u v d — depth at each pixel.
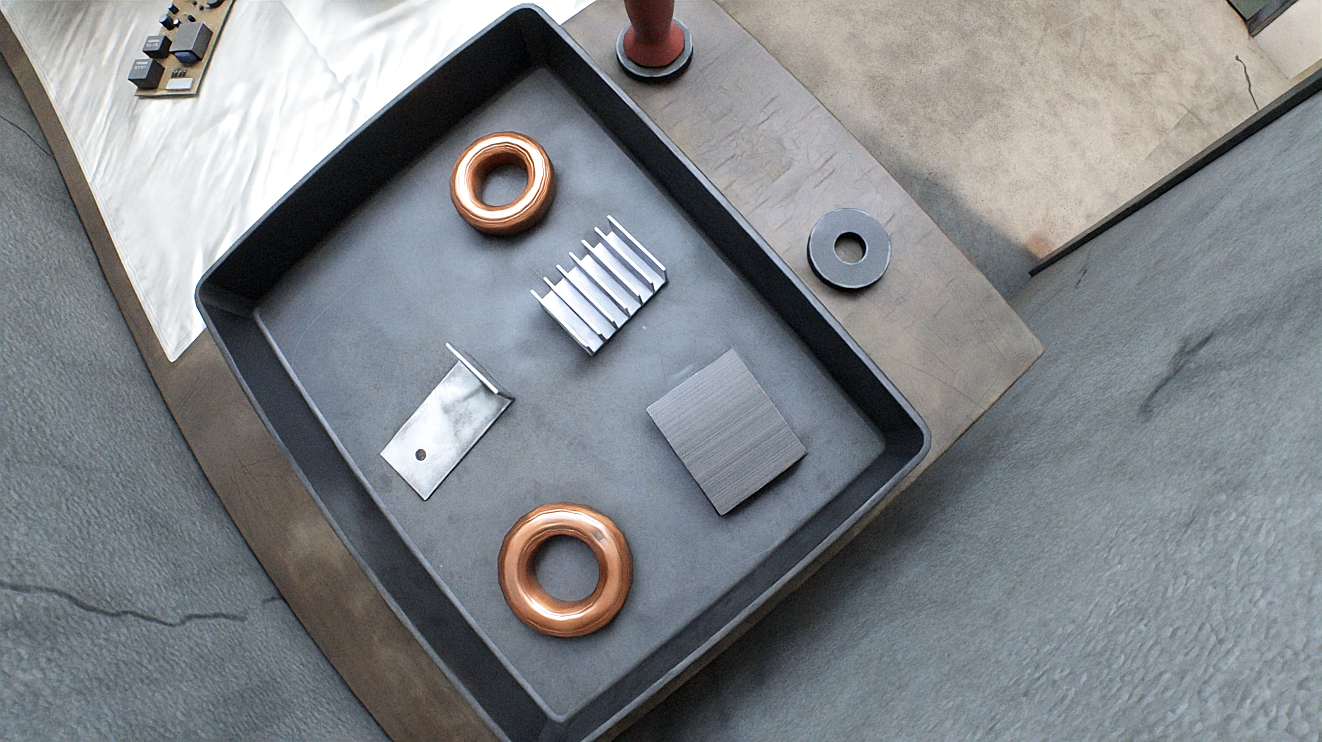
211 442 0.482
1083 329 0.689
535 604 0.440
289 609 0.467
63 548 0.296
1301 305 0.307
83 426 0.373
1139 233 0.837
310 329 0.490
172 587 0.362
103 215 0.509
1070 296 0.889
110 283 0.501
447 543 0.469
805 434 0.480
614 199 0.504
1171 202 0.815
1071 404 0.526
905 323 0.495
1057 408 0.547
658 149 0.456
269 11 0.535
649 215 0.502
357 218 0.502
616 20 0.530
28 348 0.361
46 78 0.532
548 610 0.440
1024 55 1.461
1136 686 0.202
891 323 0.495
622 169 0.507
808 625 0.571
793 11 1.471
